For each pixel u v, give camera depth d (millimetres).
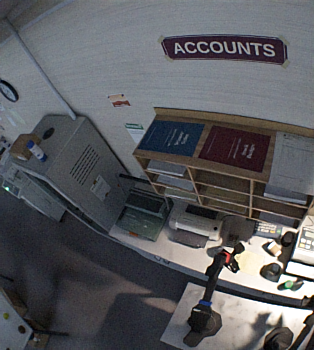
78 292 2583
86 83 1345
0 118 2803
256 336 1055
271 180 845
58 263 2930
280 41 609
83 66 1213
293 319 1015
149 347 1936
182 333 1244
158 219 1740
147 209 1747
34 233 3404
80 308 2441
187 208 1722
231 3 581
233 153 982
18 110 2226
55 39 1082
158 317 2128
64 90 1514
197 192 1223
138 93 1233
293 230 1360
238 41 707
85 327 2267
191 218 1611
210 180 1105
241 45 715
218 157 999
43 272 2918
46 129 1792
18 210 3876
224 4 598
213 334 1166
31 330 1679
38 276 2903
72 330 2276
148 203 1774
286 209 1002
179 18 732
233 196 1153
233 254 1054
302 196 849
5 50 1331
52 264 2951
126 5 758
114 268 2639
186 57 889
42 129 1824
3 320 1814
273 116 923
